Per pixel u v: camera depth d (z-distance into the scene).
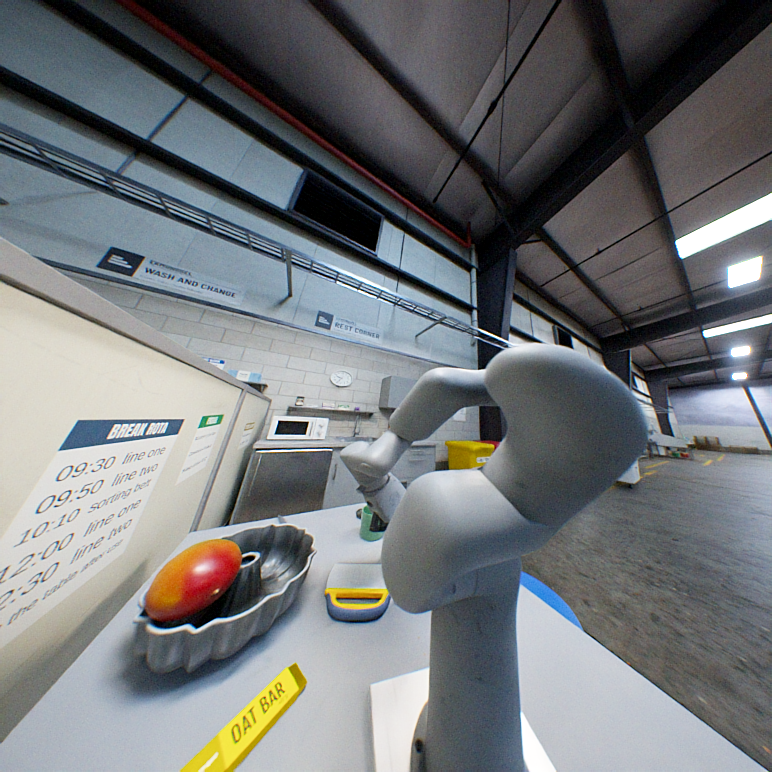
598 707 0.248
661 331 7.514
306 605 0.358
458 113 2.855
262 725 0.212
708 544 1.605
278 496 1.337
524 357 0.137
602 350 8.913
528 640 0.321
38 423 0.222
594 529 1.742
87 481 0.296
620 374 8.218
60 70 1.683
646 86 2.523
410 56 2.427
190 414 0.536
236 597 0.333
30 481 0.228
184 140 2.057
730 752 0.219
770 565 1.380
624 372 8.129
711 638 0.853
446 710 0.178
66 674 0.250
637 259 5.176
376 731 0.212
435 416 0.257
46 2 1.725
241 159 2.325
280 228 2.386
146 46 2.067
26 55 1.598
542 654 0.303
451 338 3.609
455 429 3.157
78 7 1.719
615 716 0.241
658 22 2.193
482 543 0.138
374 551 0.515
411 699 0.238
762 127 2.913
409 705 0.233
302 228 2.513
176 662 0.249
